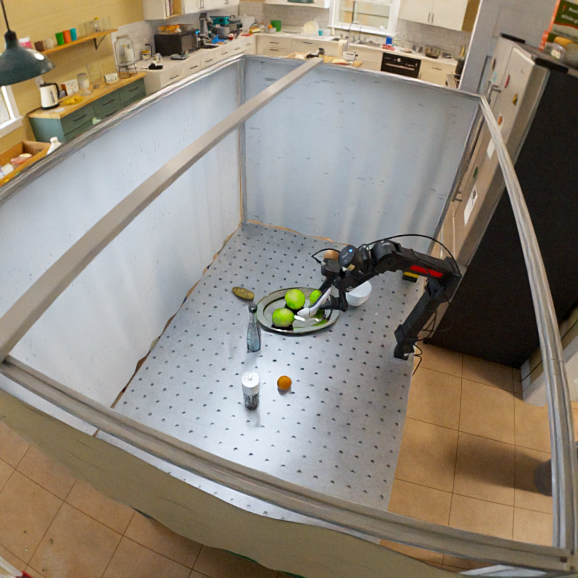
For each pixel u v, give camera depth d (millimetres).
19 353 742
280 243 1795
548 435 1921
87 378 1018
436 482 1758
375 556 287
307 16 5425
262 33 5392
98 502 1603
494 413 2033
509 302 1891
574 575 1063
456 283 1040
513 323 1979
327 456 1107
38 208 702
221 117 1372
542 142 1281
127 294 1119
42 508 1538
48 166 662
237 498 1006
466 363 2282
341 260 992
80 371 978
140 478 379
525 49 1415
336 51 5213
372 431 1168
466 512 1641
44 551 1397
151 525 1560
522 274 1742
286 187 1712
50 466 1694
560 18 1388
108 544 1471
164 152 1089
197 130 1227
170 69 3707
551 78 1102
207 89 1203
